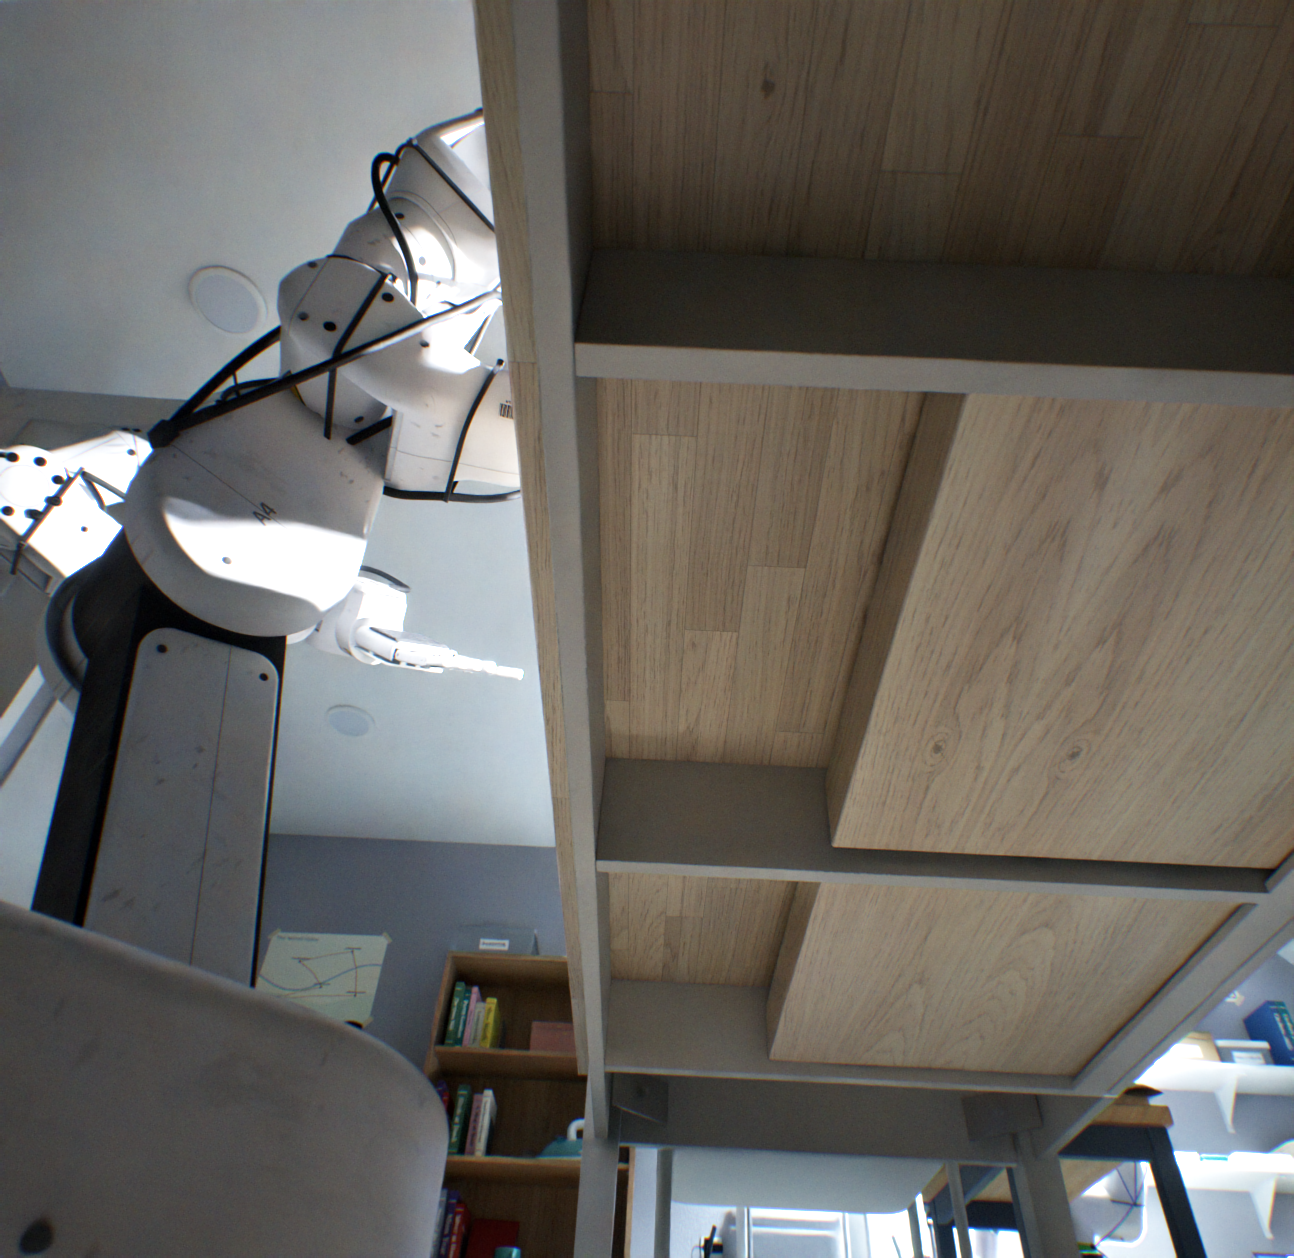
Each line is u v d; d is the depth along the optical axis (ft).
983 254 1.648
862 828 2.428
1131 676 1.974
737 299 1.539
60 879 1.783
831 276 1.607
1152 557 1.740
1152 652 1.920
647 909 3.403
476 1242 9.975
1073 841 2.432
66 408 6.661
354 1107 1.158
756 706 2.559
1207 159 1.523
